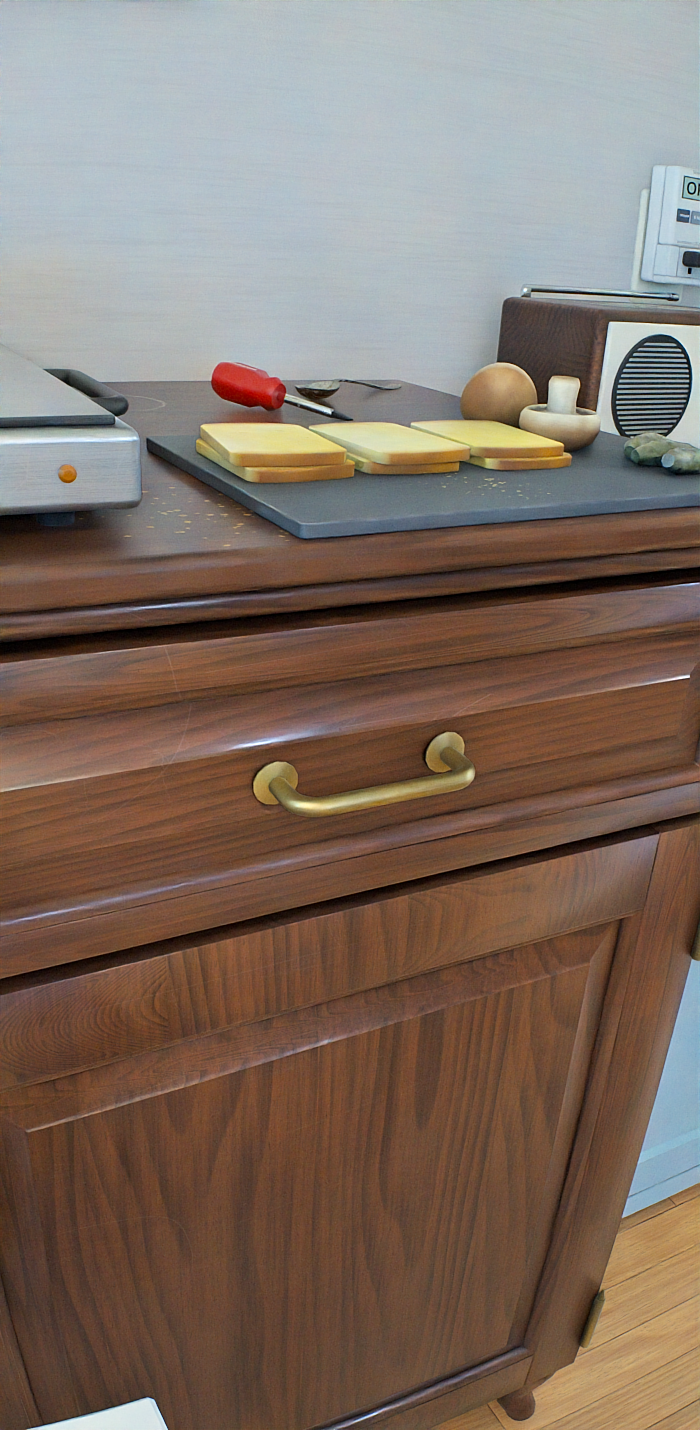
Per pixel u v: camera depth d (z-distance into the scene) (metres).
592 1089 0.696
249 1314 0.632
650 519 0.493
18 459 0.385
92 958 0.475
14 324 0.808
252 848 0.489
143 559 0.390
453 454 0.523
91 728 0.425
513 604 0.485
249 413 0.713
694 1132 1.097
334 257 0.898
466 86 0.879
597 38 0.905
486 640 0.486
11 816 0.418
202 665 0.425
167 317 0.858
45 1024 0.466
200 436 0.585
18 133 0.745
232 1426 0.686
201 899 0.476
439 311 0.963
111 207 0.801
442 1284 0.715
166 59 0.765
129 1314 0.582
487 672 0.506
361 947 0.535
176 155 0.805
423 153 0.891
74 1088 0.500
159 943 0.487
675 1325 1.059
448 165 0.905
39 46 0.719
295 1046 0.550
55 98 0.744
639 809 0.588
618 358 0.841
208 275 0.858
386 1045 0.579
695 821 0.619
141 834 0.449
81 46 0.733
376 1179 0.627
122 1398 0.617
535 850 0.580
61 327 0.825
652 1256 1.146
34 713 0.403
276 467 0.488
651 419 0.886
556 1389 0.990
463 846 0.538
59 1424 0.277
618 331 0.830
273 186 0.849
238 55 0.787
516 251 0.971
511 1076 0.644
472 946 0.573
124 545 0.403
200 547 0.406
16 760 0.414
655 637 0.549
